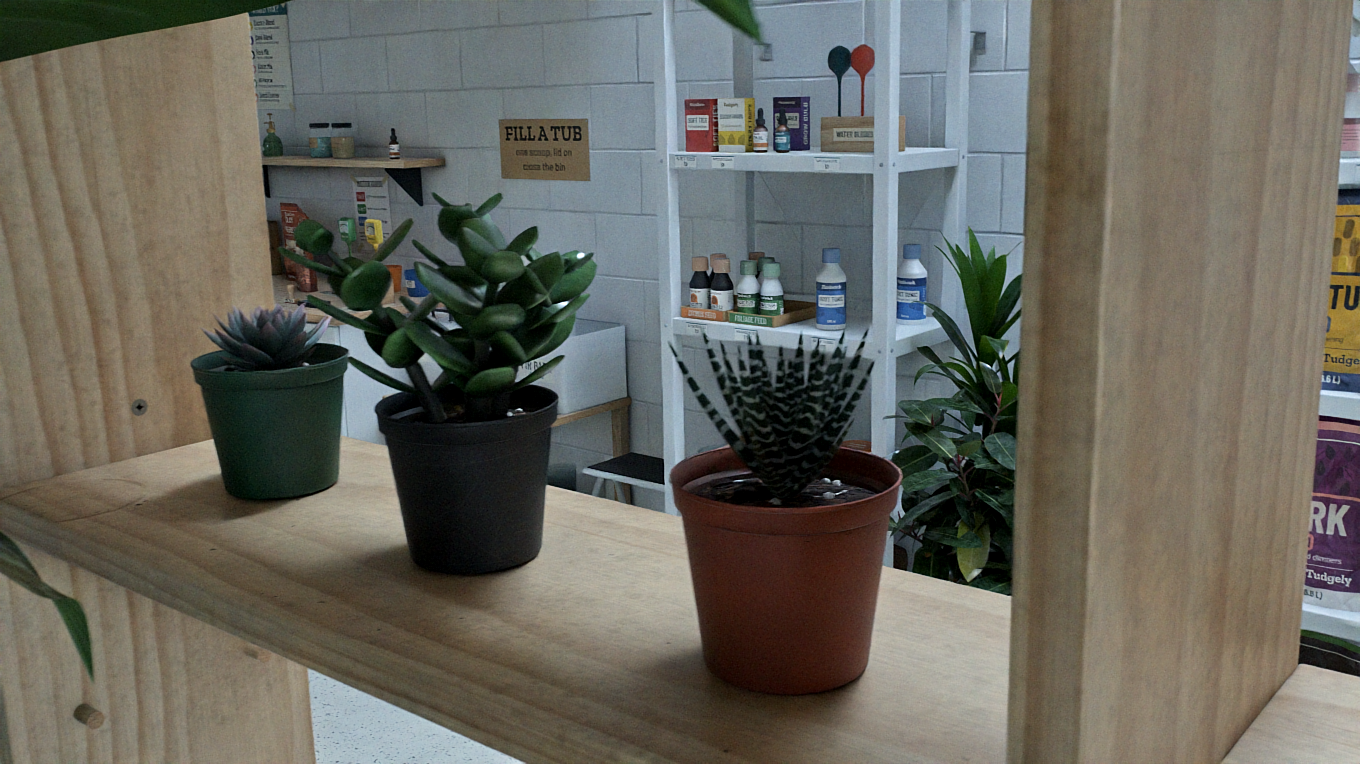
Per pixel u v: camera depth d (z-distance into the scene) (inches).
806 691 16.49
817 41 140.03
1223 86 12.07
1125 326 10.85
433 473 20.45
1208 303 12.49
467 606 19.77
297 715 33.09
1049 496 11.07
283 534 23.30
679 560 21.51
